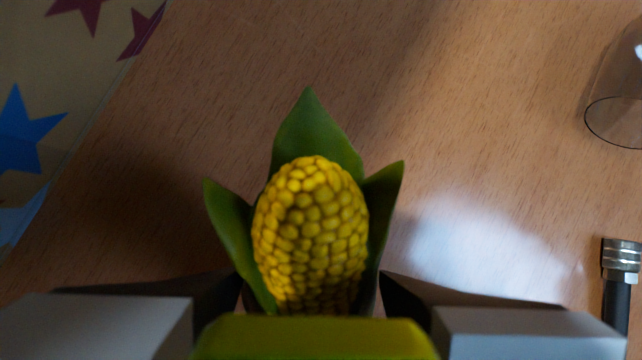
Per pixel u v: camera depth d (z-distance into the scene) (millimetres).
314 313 113
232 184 270
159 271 259
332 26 288
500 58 301
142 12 250
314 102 113
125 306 75
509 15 305
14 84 185
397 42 293
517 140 296
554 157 298
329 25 288
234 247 102
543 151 298
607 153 304
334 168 104
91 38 218
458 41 299
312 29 286
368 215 109
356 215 101
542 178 296
